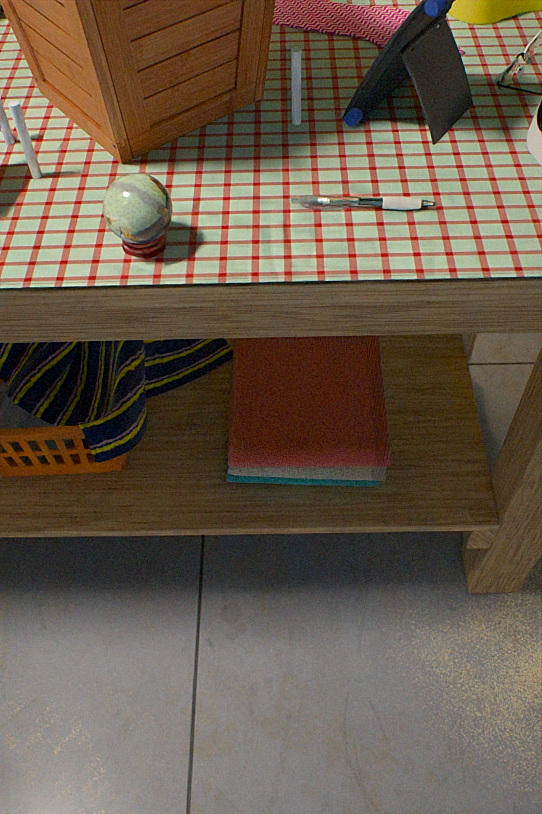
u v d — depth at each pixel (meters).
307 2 0.938
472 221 0.687
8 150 0.773
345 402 1.130
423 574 1.335
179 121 0.760
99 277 0.657
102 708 1.212
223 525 1.113
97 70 0.655
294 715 1.198
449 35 0.755
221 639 1.275
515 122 0.779
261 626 1.287
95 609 1.312
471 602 1.302
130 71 0.678
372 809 1.115
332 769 1.149
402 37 0.688
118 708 1.212
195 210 0.707
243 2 0.707
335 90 0.822
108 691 1.228
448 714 1.192
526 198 0.705
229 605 1.311
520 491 1.023
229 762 1.159
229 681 1.233
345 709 1.202
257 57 0.767
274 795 1.130
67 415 1.181
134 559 1.367
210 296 0.664
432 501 1.128
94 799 1.132
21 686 1.236
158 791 1.137
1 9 0.943
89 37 0.627
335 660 1.249
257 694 1.219
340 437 1.088
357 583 1.328
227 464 1.136
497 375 1.597
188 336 0.766
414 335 1.325
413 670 1.234
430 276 0.646
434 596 1.310
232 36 0.731
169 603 1.316
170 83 0.723
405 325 0.753
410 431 1.204
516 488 1.022
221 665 1.249
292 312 0.738
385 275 0.648
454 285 0.653
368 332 0.762
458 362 1.286
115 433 1.042
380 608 1.300
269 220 0.695
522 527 1.109
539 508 1.062
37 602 1.323
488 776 1.137
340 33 0.891
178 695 1.222
